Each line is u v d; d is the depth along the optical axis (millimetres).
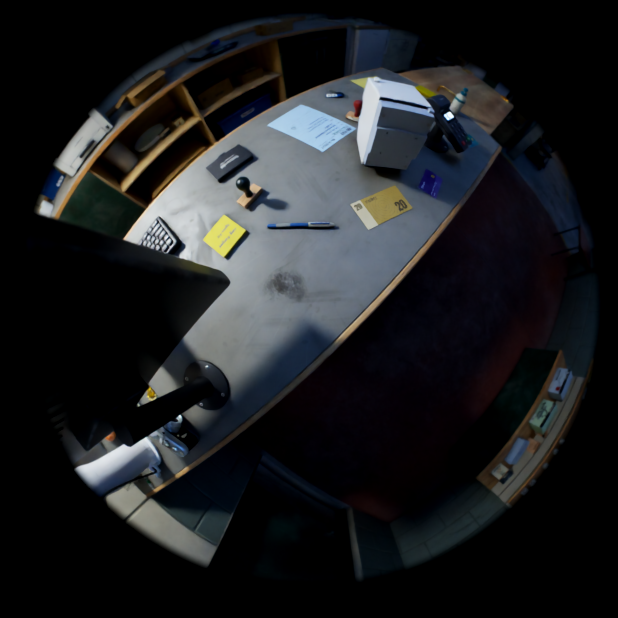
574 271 1131
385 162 389
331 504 1179
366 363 1289
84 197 684
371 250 417
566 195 1335
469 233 1337
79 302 64
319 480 1216
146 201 1354
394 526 1046
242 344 410
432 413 1234
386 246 417
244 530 587
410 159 364
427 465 1186
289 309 413
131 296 109
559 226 1302
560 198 1334
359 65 1191
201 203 443
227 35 590
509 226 1329
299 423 1268
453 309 1295
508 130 1155
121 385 172
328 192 432
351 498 1185
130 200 1055
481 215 1347
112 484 187
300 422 1269
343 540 799
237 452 1049
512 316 1263
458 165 431
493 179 1376
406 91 233
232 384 403
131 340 146
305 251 421
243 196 421
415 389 1258
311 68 1065
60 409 69
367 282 412
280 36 614
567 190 1342
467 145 358
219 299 420
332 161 440
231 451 1015
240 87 1011
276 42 673
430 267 1326
